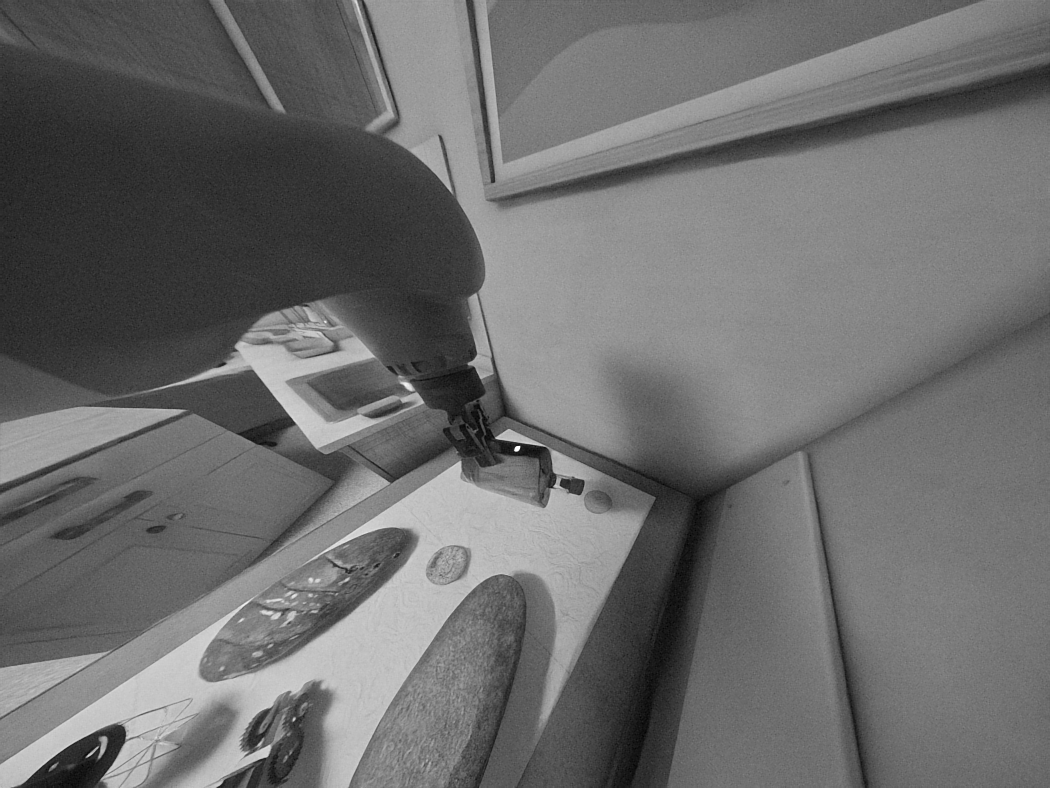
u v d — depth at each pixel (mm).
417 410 576
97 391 90
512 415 891
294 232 90
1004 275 180
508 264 434
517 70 250
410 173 118
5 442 647
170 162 69
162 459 726
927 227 185
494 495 532
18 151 57
